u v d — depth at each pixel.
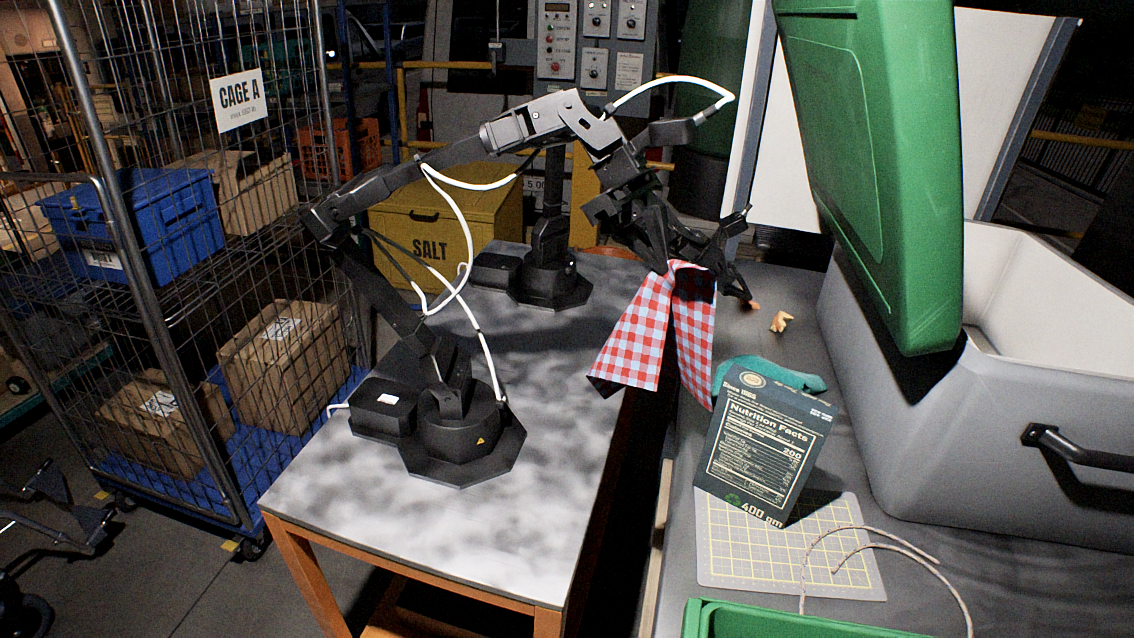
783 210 1.247
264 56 2.548
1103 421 0.496
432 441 0.807
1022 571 0.569
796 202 1.227
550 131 0.577
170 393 1.549
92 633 1.238
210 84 1.018
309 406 1.638
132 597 1.342
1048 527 0.589
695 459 0.761
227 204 1.391
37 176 0.850
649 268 1.417
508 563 0.682
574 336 1.139
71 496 1.627
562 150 1.122
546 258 1.230
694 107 2.224
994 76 0.947
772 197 1.239
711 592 0.579
